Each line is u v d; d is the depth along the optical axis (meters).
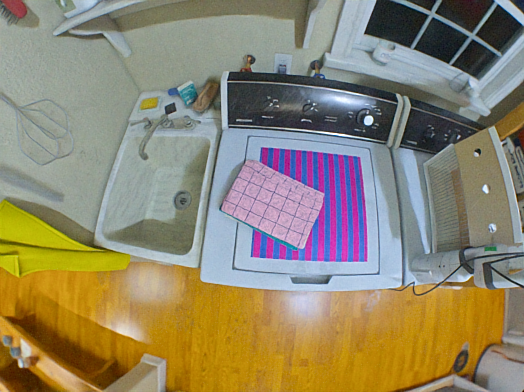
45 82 0.358
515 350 0.674
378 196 0.634
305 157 0.678
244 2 0.486
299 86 0.611
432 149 0.673
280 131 0.718
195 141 0.818
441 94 0.626
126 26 0.527
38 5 0.225
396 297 1.301
